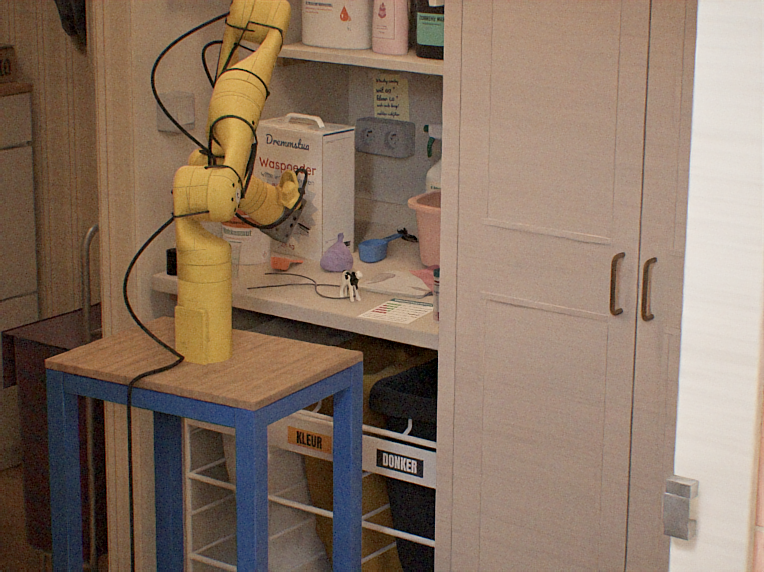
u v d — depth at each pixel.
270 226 3.614
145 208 3.821
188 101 3.807
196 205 3.185
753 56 1.199
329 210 3.947
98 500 4.188
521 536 3.398
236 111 3.279
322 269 3.893
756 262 1.226
